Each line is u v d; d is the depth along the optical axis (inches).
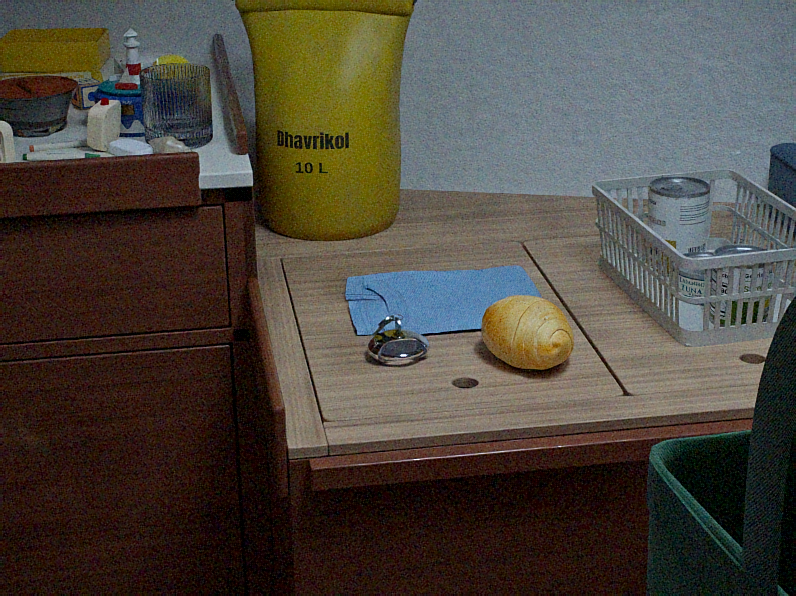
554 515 61.87
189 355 71.99
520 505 61.43
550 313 64.28
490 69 87.84
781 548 25.96
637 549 63.14
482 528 61.55
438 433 59.68
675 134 86.11
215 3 90.35
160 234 69.53
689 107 85.98
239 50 90.41
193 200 68.67
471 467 59.40
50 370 71.14
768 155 85.22
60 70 86.73
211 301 71.15
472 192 87.88
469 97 88.15
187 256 70.14
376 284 73.51
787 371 19.08
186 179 68.25
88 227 68.86
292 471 59.18
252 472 74.87
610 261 74.88
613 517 62.36
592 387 63.35
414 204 86.02
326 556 60.86
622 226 71.76
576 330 68.94
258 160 81.19
